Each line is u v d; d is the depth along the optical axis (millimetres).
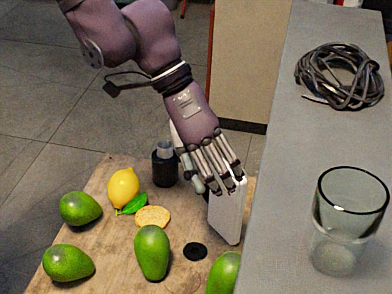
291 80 709
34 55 3102
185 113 778
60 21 3485
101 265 943
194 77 2953
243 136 2530
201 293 903
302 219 503
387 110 659
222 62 2347
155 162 1072
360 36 828
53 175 2261
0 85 2826
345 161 575
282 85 698
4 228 2007
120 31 716
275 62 2288
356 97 648
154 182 1110
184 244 990
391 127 630
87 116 2619
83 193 988
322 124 630
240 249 985
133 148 2428
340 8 915
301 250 472
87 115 2626
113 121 2592
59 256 858
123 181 1028
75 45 3216
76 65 3020
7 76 2903
